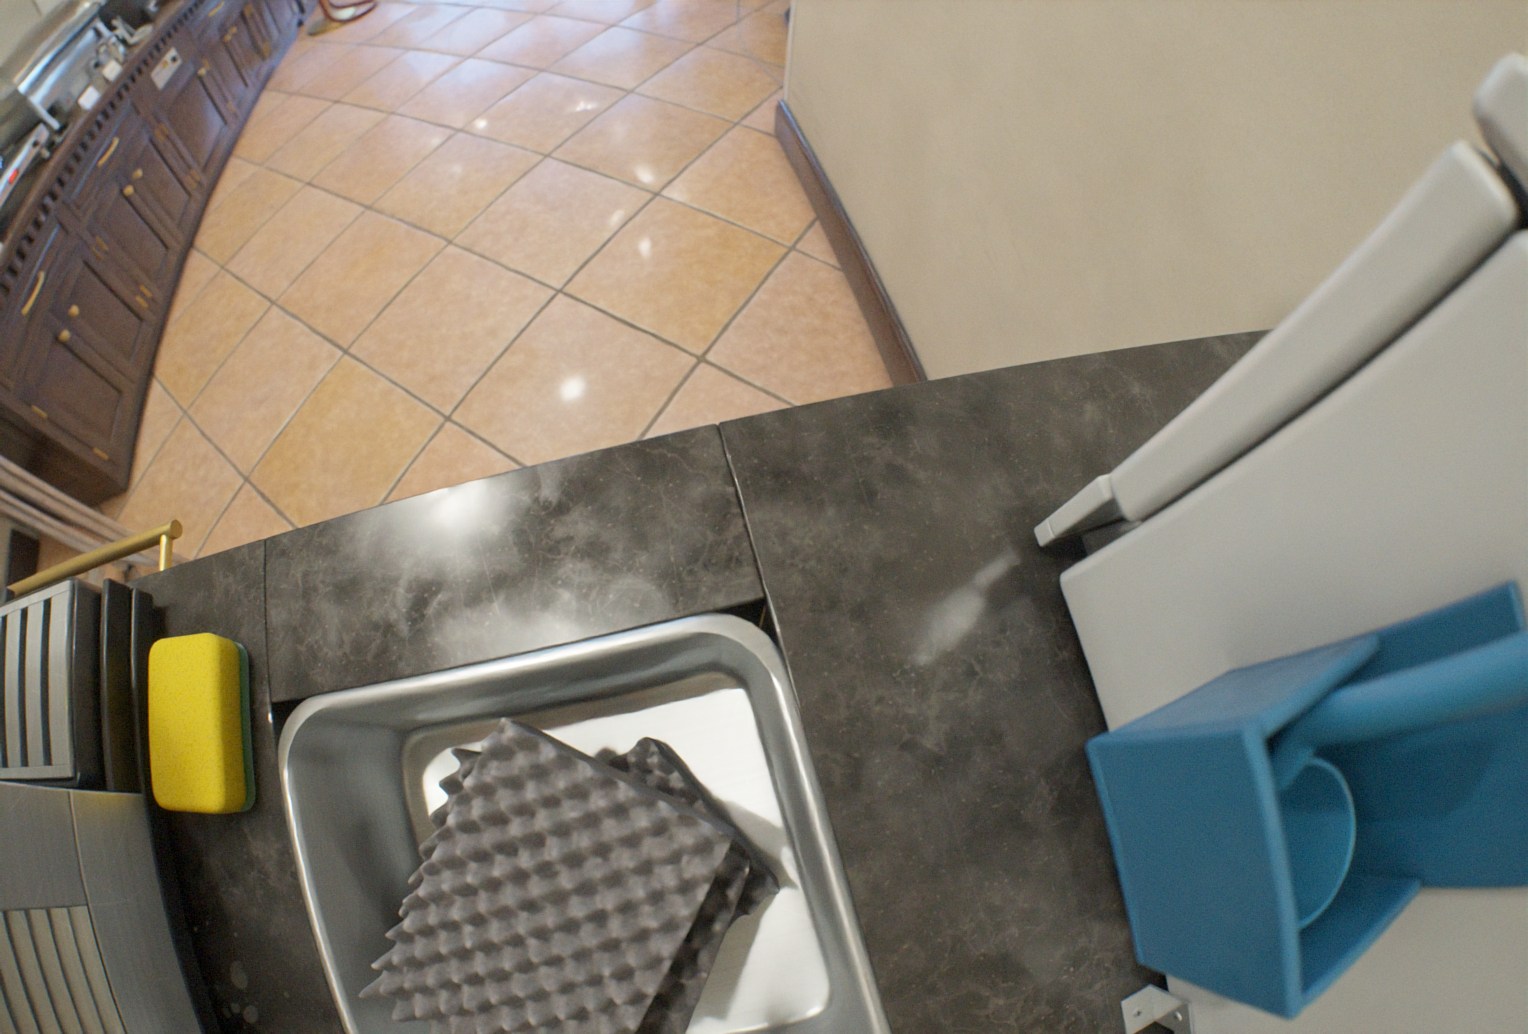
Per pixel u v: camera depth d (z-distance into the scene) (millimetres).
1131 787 161
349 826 311
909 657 316
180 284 1595
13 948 89
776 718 308
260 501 1317
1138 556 244
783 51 2055
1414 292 95
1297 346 140
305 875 253
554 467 346
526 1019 232
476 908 256
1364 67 254
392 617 311
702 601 323
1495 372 75
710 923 299
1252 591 180
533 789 276
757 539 336
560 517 336
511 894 254
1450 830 87
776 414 363
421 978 236
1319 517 145
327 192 1736
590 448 1398
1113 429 371
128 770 228
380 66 2069
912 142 1075
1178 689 228
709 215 1678
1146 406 380
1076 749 299
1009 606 327
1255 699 132
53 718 198
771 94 1929
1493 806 73
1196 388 389
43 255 862
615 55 2022
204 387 1438
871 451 357
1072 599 303
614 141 1800
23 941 97
